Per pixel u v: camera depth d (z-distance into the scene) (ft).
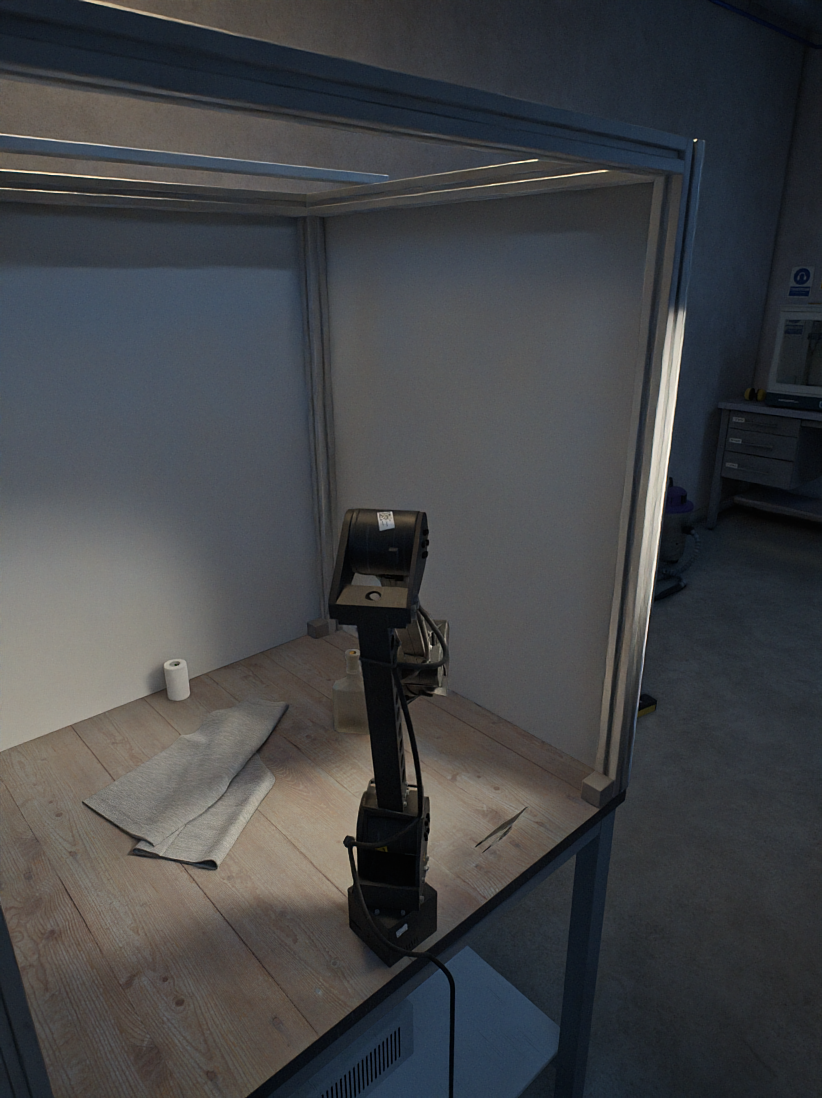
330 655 5.431
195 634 5.061
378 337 4.638
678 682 10.518
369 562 2.486
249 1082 2.556
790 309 14.373
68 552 4.324
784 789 8.322
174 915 3.227
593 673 3.989
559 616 4.072
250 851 3.583
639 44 11.613
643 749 9.042
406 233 4.231
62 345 4.010
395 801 2.890
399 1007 4.589
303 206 4.663
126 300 4.177
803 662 11.031
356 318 4.755
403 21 8.743
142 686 4.887
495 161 10.272
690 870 7.203
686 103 12.822
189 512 4.789
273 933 3.135
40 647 4.358
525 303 3.725
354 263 4.637
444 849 3.586
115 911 3.250
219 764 4.094
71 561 4.350
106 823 3.775
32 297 3.852
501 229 3.724
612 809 3.953
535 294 3.666
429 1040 4.844
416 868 2.901
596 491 3.682
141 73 1.472
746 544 15.852
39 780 4.103
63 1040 2.702
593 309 3.442
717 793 8.266
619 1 11.064
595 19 10.831
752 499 16.788
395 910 2.978
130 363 4.283
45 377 3.994
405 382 4.552
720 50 13.072
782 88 14.790
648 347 3.153
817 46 14.555
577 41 10.707
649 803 8.119
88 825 3.762
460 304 4.055
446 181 3.748
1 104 6.373
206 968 2.978
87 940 3.109
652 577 3.563
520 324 3.781
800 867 7.229
